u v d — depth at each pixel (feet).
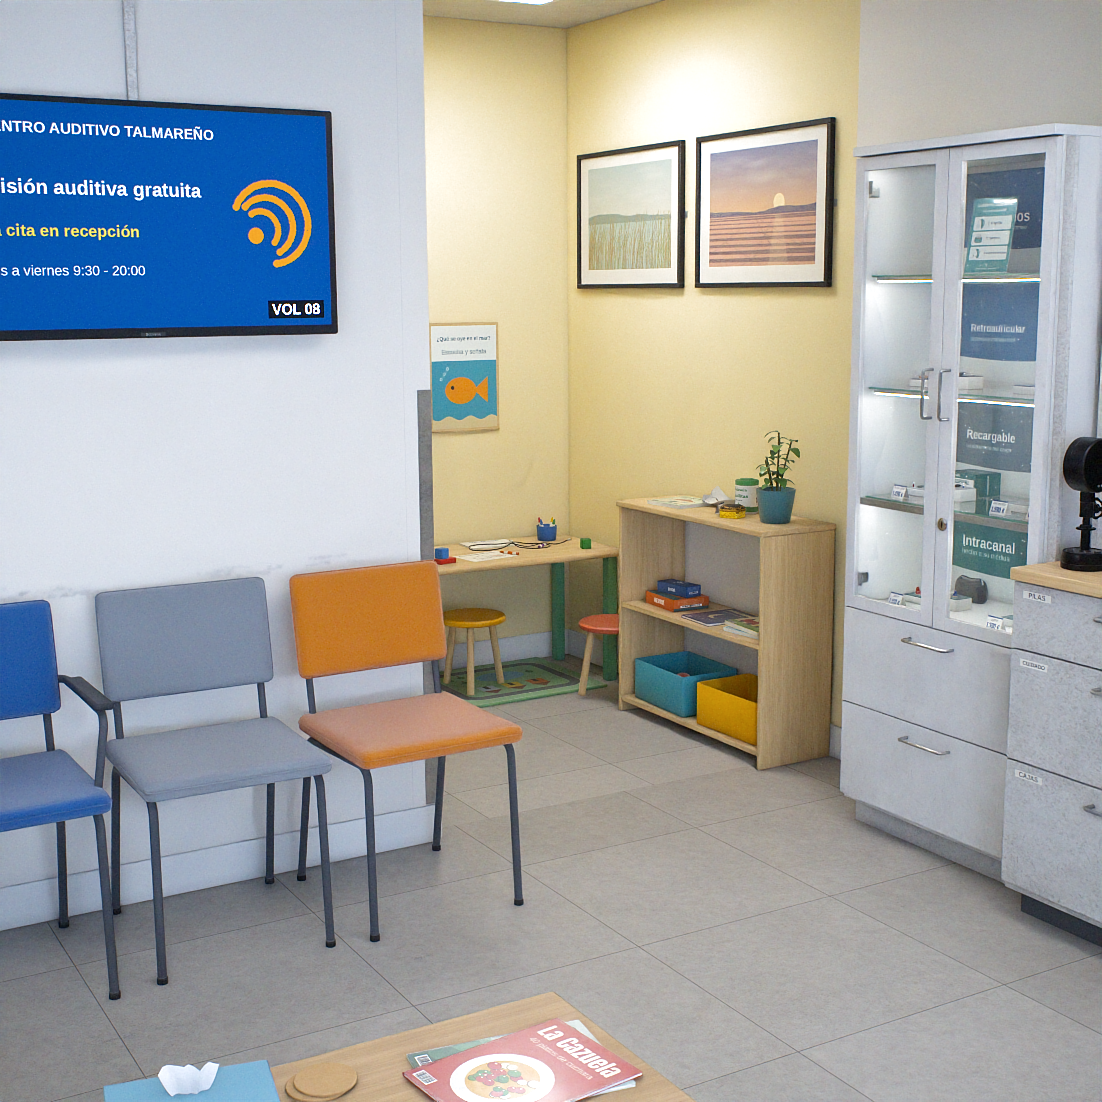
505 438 20.816
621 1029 10.731
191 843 13.225
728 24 17.412
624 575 18.554
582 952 11.980
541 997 7.938
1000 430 14.318
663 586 18.368
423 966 11.751
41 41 11.689
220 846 13.326
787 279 16.854
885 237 14.035
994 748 12.973
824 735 16.871
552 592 21.298
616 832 14.618
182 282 12.216
